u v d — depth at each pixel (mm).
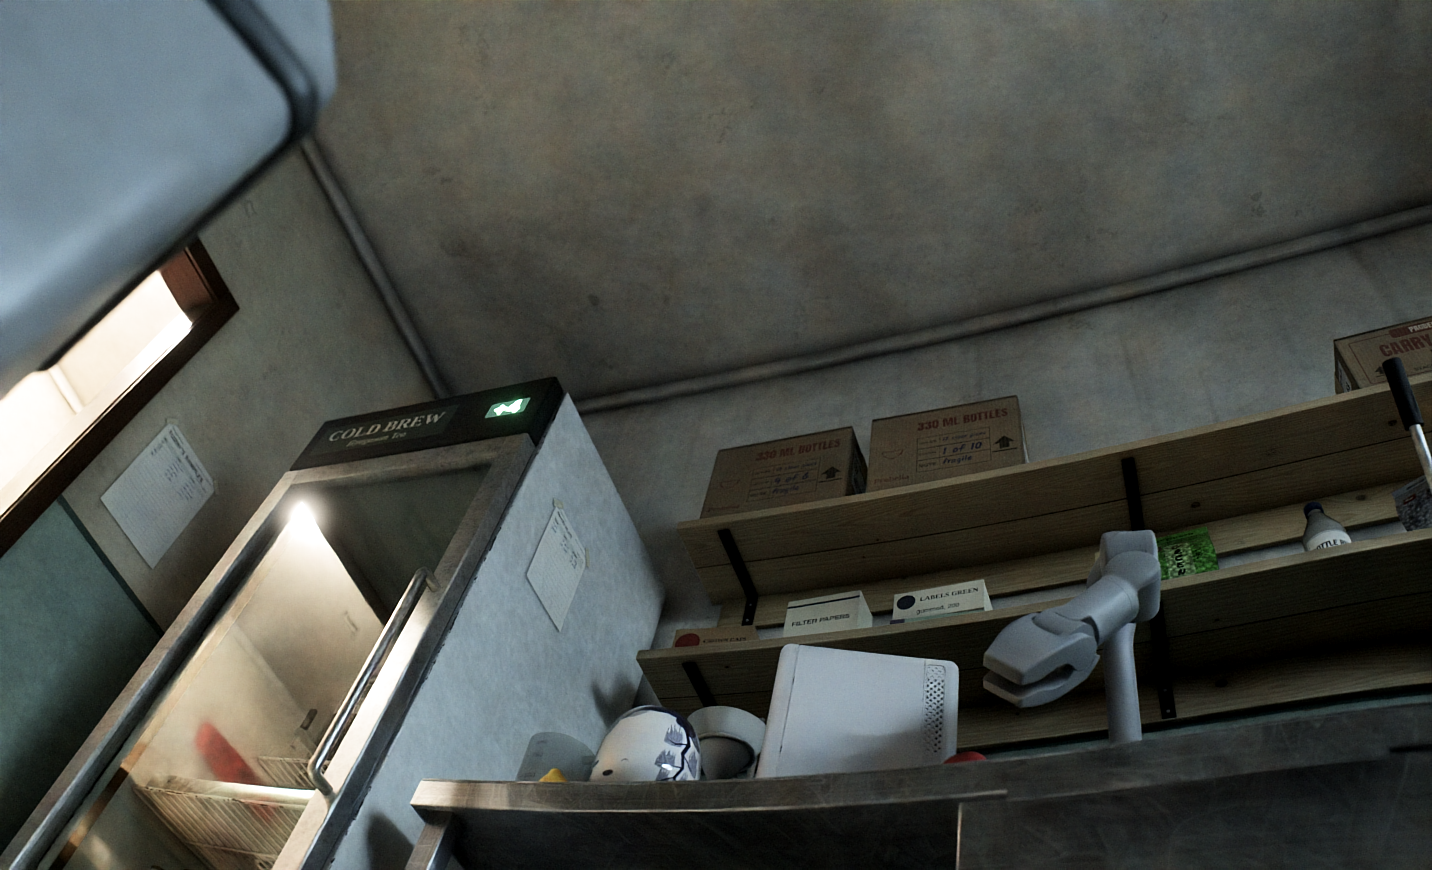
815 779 1063
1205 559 1548
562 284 3090
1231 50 2181
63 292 376
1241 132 2258
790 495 2118
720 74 2640
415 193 3101
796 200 2735
